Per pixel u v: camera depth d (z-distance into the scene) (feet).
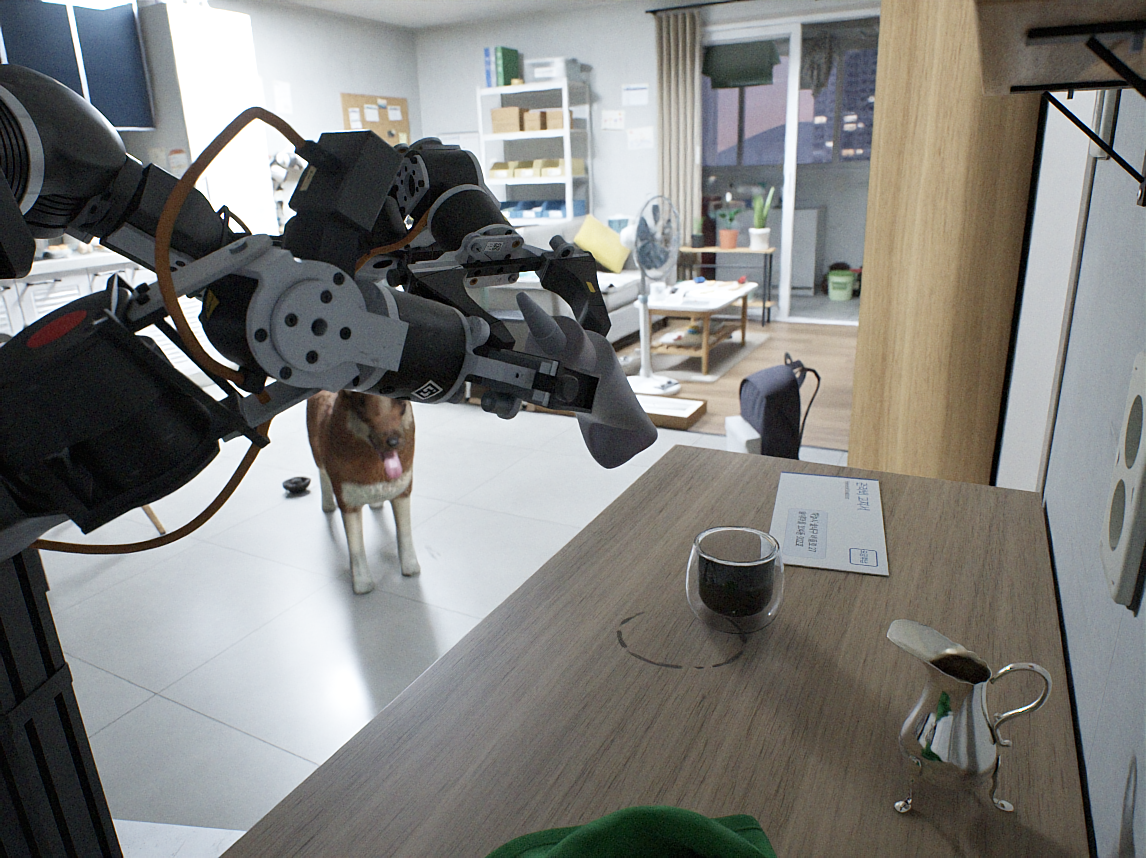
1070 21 0.832
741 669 1.784
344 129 19.652
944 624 1.922
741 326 16.252
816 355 15.566
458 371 1.335
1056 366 2.664
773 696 1.688
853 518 2.503
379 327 1.172
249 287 1.064
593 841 1.187
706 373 14.281
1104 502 1.625
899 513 2.537
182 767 5.148
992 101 4.915
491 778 1.487
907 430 5.762
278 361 1.081
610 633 1.943
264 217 15.646
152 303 1.035
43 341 1.012
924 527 2.434
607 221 20.566
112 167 1.926
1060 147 4.568
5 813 1.828
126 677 6.122
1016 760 1.474
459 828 1.373
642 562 2.288
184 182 1.005
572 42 19.582
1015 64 1.216
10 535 1.054
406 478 7.026
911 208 5.317
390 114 21.076
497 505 9.100
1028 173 4.938
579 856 1.175
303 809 1.425
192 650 6.460
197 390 1.077
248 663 6.263
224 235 2.251
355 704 5.732
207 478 10.251
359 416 6.158
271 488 9.841
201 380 14.849
